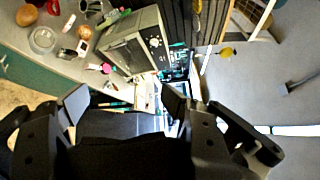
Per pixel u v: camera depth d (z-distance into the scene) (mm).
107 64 532
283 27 250
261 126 694
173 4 501
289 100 341
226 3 415
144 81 1296
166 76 6213
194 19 544
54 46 200
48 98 597
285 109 383
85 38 353
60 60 257
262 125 692
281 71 410
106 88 547
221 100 2003
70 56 270
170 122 9640
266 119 635
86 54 399
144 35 378
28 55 122
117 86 666
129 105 995
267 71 595
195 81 4101
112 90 604
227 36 749
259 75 732
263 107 697
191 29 715
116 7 487
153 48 465
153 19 363
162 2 496
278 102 475
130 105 992
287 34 240
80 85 58
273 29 363
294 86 284
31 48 125
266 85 637
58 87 418
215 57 1975
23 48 98
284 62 357
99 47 427
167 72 6021
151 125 3716
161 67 651
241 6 427
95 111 1258
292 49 241
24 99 337
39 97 496
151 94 1545
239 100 1240
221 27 646
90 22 398
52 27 190
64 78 326
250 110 953
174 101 70
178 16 600
